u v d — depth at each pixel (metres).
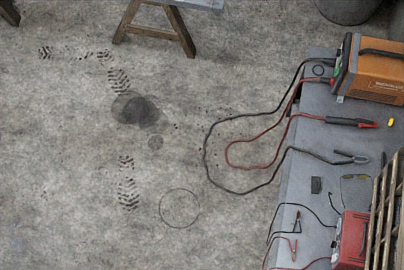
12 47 4.644
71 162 4.424
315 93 3.791
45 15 4.722
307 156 3.683
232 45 4.705
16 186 4.366
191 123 4.530
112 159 4.440
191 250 4.286
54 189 4.369
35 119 4.501
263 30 4.747
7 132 4.468
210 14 4.768
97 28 4.707
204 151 4.464
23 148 4.441
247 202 4.388
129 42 4.685
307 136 3.716
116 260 4.252
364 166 3.678
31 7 4.736
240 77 4.638
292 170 3.657
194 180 4.418
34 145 4.449
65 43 4.666
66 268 4.227
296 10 4.801
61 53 4.644
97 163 4.429
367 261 3.202
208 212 4.360
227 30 4.737
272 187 4.423
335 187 3.638
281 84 4.634
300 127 3.729
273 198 4.402
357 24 4.770
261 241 4.318
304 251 3.533
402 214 2.836
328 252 3.536
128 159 4.444
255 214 4.367
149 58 4.656
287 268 3.494
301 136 3.715
